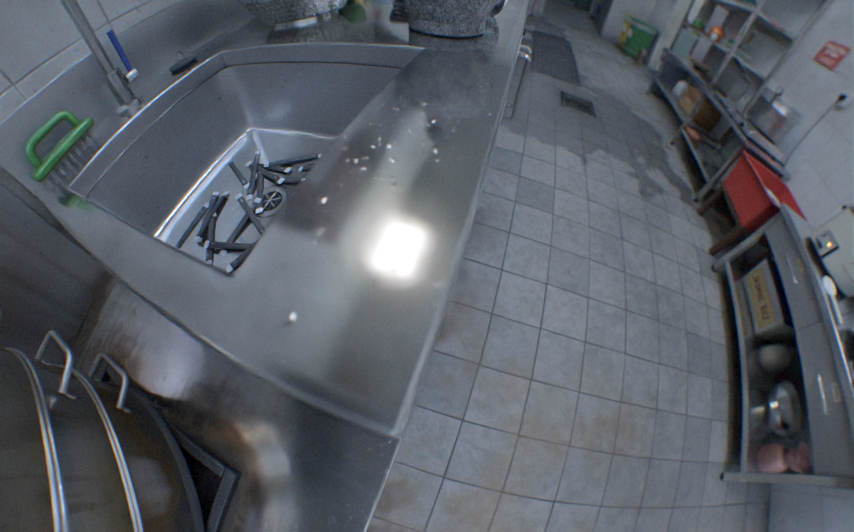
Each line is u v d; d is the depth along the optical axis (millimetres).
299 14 370
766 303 771
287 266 154
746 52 982
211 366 334
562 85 2040
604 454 774
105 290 379
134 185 321
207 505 305
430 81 263
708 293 1085
